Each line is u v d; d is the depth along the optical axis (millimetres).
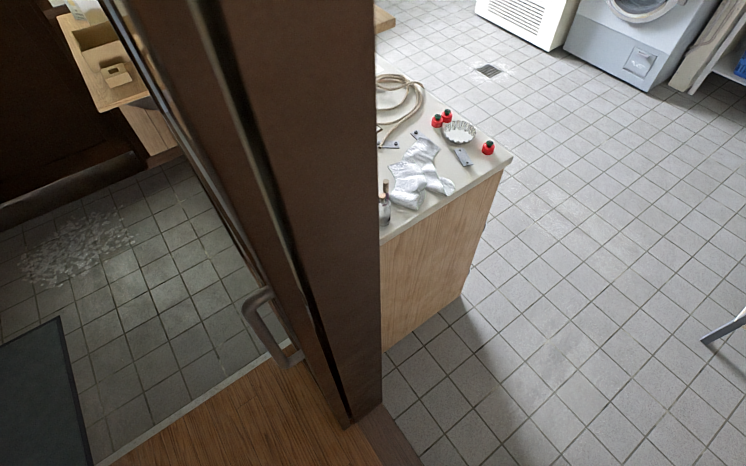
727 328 1513
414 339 1672
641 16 2407
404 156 1123
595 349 1630
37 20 1779
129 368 1624
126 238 2027
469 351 1636
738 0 2210
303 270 562
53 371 1617
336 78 362
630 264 1871
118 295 1829
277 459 1415
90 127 2211
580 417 1476
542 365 1595
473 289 1809
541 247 1941
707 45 2440
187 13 258
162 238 2023
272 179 412
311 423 1484
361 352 948
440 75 2859
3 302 1819
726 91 2672
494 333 1681
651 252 1909
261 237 451
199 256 1951
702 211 2054
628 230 1991
